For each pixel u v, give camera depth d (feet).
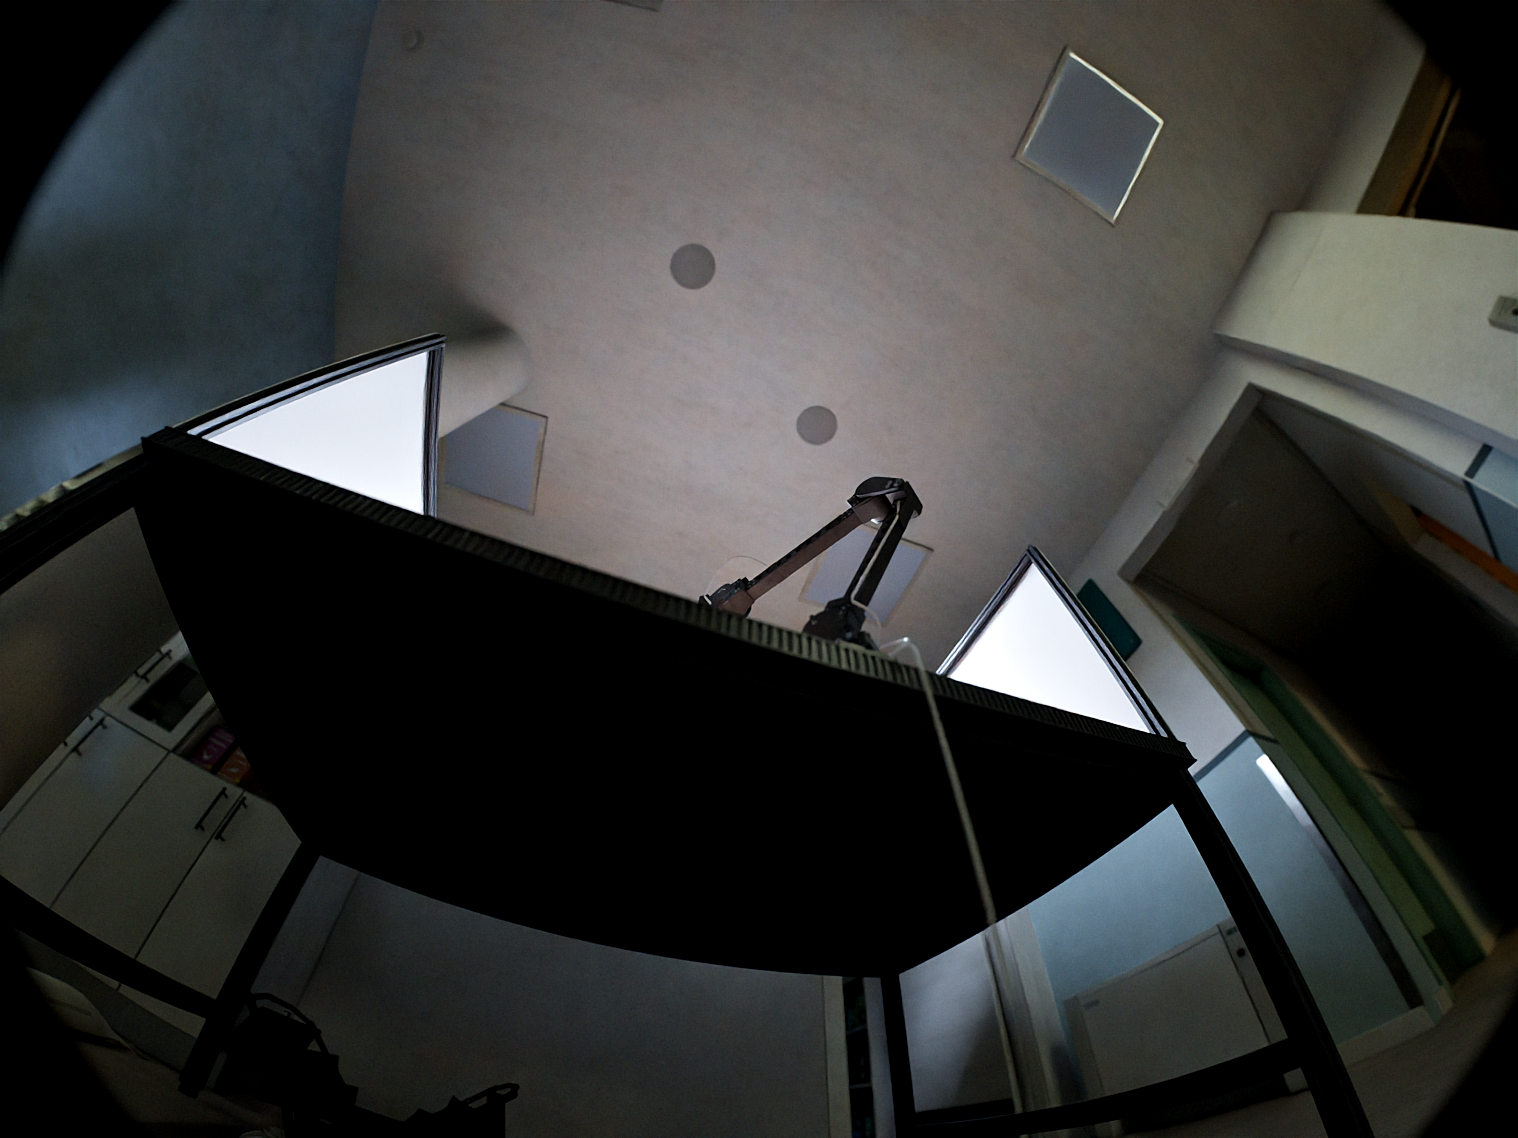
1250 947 1.666
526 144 5.324
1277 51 3.771
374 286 6.236
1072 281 6.414
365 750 2.474
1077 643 3.877
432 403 3.799
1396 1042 2.065
